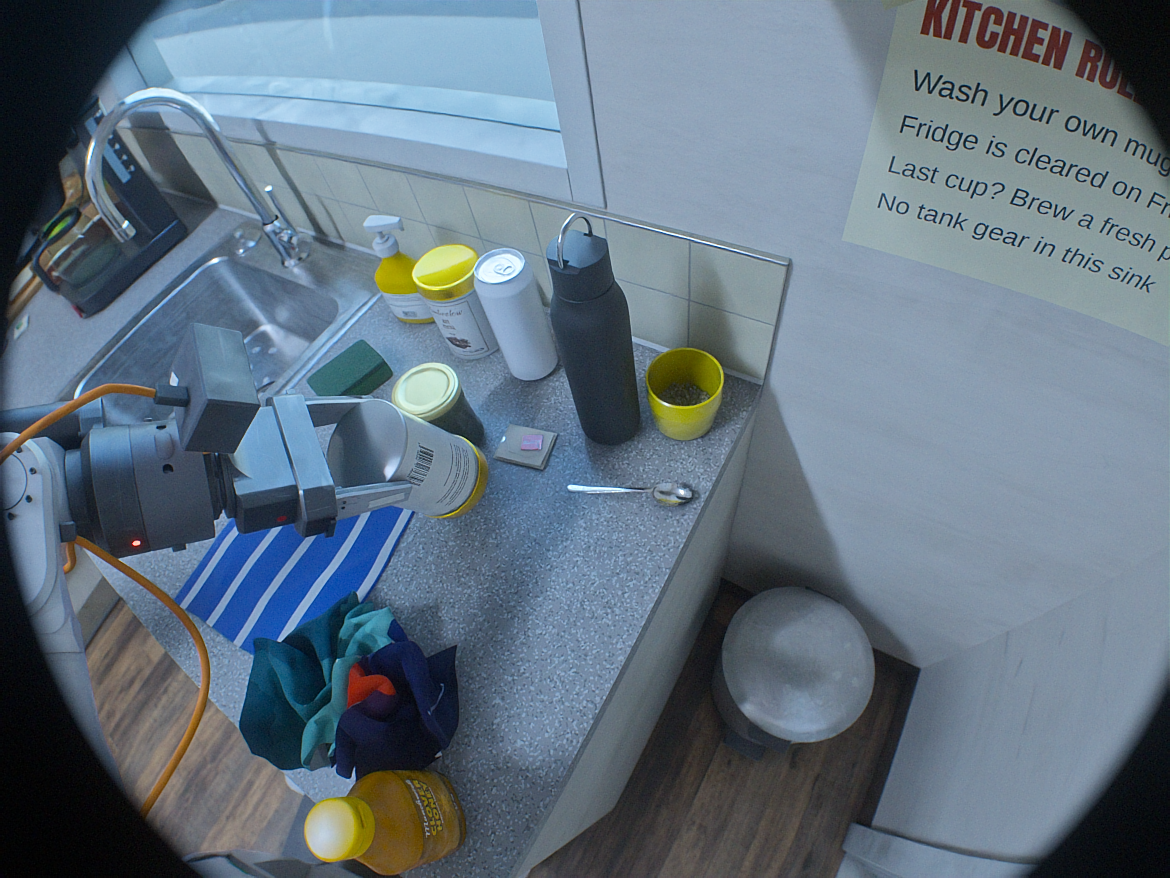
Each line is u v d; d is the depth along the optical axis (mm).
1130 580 550
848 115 369
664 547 545
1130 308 356
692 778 1166
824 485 769
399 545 577
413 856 328
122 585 580
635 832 1115
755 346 603
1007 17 267
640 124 462
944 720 909
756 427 741
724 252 520
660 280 596
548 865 1092
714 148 446
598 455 614
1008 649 794
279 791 1212
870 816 1013
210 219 1028
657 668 772
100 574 1418
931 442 589
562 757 448
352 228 850
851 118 370
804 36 341
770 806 1115
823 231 457
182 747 273
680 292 595
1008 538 646
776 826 1091
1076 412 455
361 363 692
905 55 317
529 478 607
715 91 405
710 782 1157
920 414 565
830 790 1117
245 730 426
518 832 418
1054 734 568
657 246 558
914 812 840
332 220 862
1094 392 429
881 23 311
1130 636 506
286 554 583
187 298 921
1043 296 392
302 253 886
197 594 565
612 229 571
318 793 444
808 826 1082
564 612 519
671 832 1108
